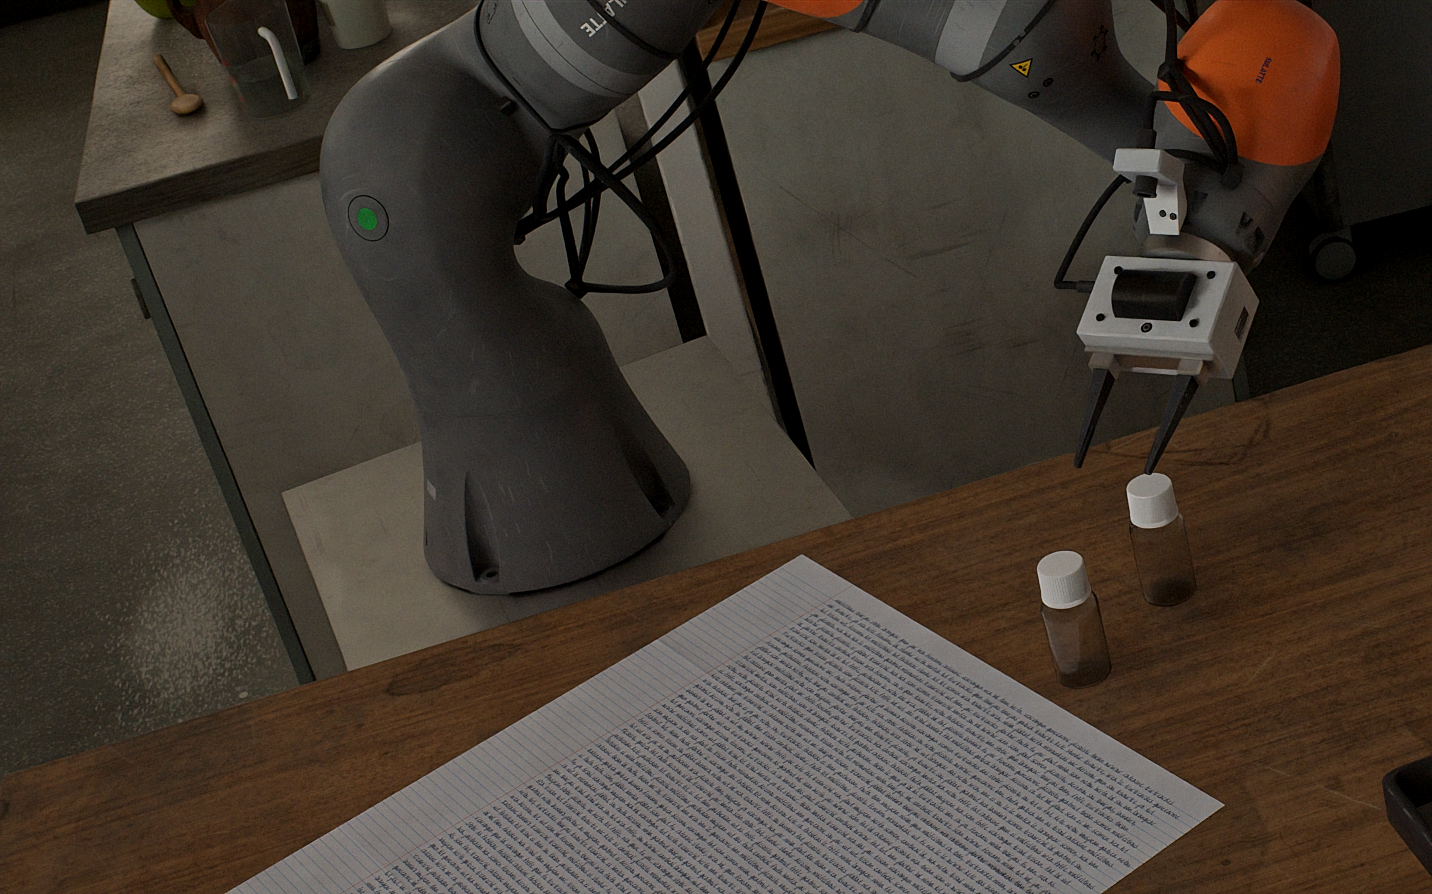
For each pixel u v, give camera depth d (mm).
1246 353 3803
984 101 2954
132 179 2747
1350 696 1659
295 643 3041
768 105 2890
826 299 3015
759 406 2415
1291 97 1819
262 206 2796
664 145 2164
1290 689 1677
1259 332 3850
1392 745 1609
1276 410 1979
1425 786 1541
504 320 2117
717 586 1914
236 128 2821
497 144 2072
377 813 1749
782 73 2878
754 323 3693
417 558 2293
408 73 2071
